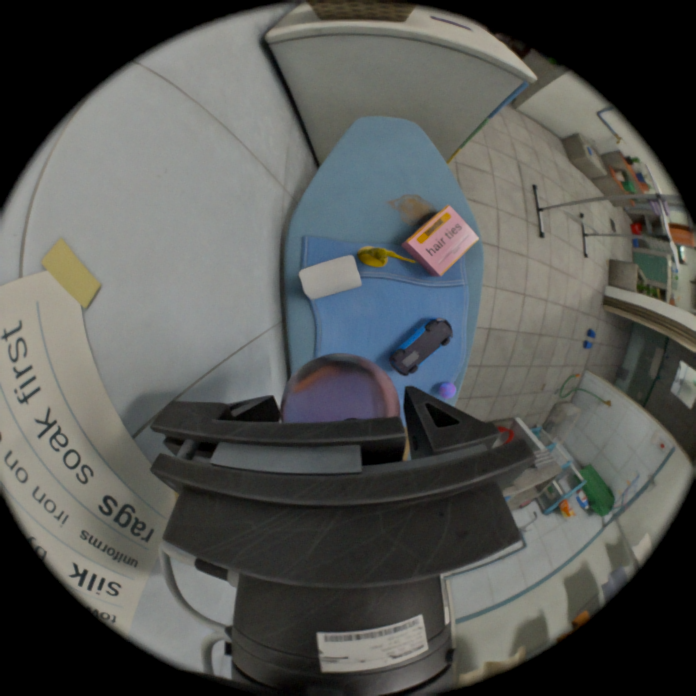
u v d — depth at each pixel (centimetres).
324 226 30.1
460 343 36.6
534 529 63.5
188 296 14.1
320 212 29.1
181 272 12.6
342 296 34.6
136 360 9.0
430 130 24.8
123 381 7.7
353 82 11.2
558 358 120.9
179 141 5.6
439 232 25.6
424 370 39.4
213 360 18.7
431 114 18.4
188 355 14.8
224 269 18.9
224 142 10.4
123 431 7.0
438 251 26.9
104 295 5.8
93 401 5.1
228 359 21.6
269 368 34.6
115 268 6.2
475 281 31.9
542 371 127.0
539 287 100.9
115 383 7.1
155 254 9.3
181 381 13.8
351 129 21.0
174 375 12.9
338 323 36.5
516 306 109.0
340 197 27.8
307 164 40.3
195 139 6.9
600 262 75.5
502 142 55.8
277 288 36.0
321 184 26.8
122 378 7.7
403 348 34.6
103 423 5.5
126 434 7.2
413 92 12.2
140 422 8.8
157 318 10.8
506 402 140.4
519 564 41.4
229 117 8.3
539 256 91.7
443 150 32.6
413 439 8.8
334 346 38.2
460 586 45.2
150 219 7.6
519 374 129.3
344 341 37.8
